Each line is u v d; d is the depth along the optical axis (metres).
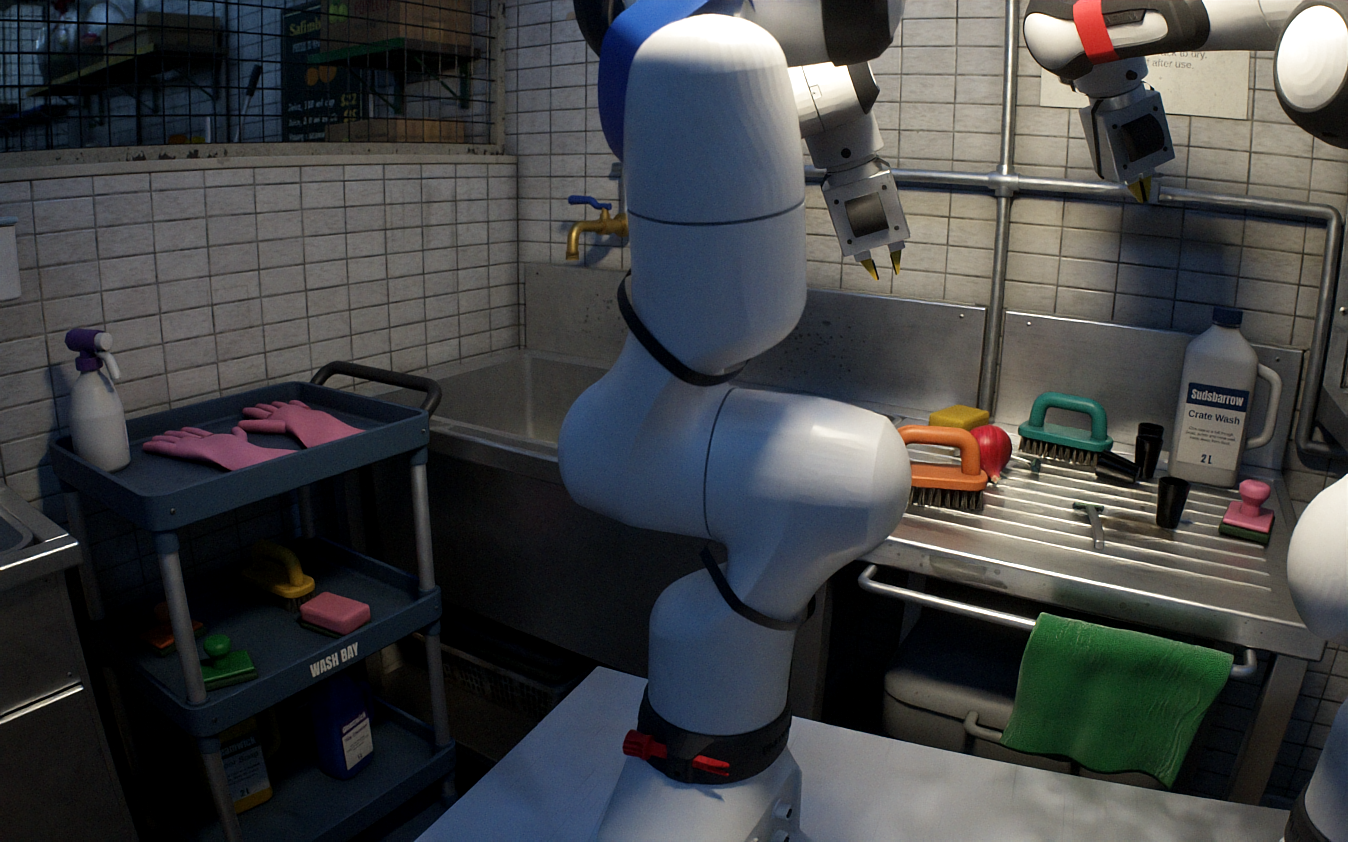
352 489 1.601
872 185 0.987
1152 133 0.884
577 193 1.891
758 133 0.460
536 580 1.414
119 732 1.315
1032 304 1.412
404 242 1.727
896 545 0.987
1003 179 1.353
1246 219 1.184
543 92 1.883
